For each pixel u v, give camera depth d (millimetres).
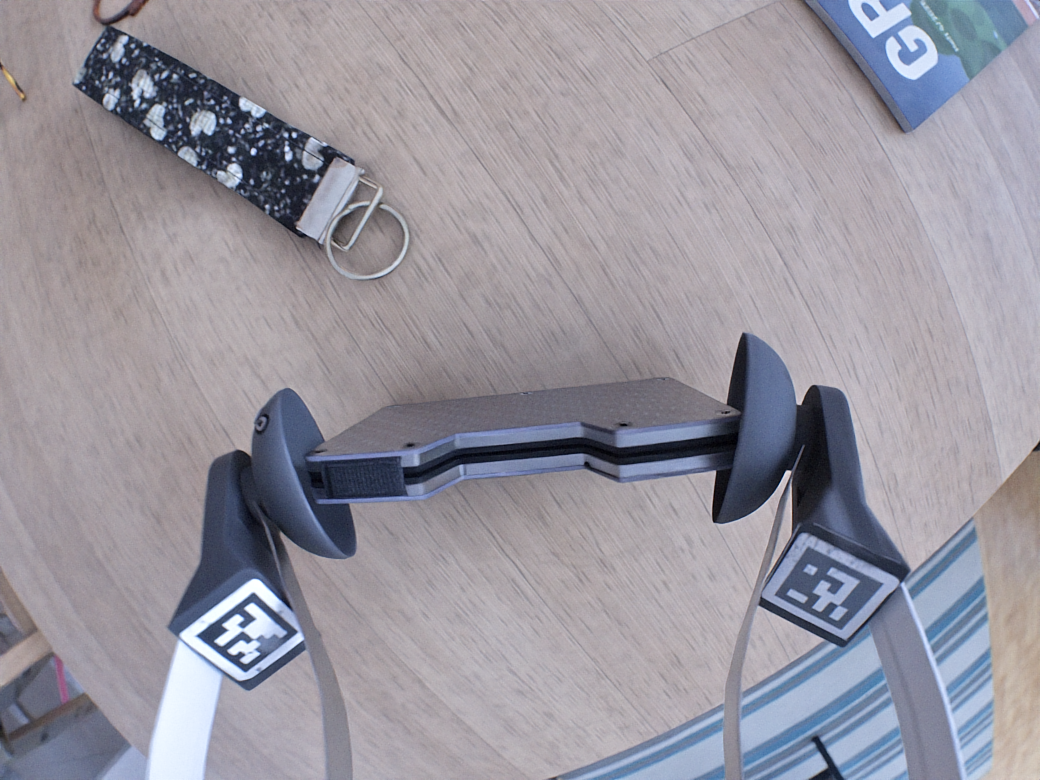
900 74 109
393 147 127
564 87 122
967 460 131
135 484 147
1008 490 872
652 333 131
